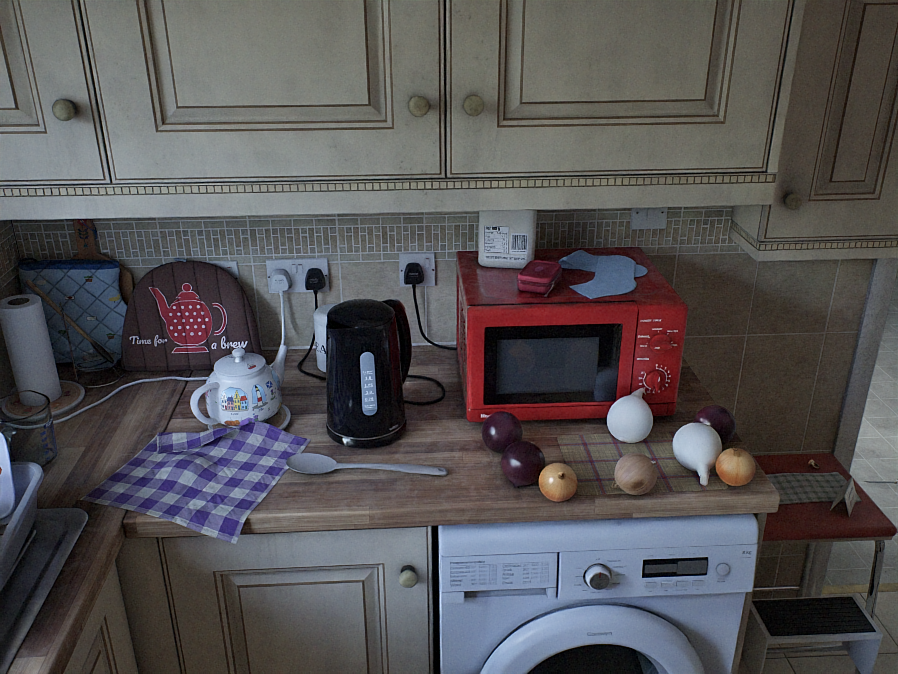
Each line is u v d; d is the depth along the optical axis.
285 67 1.442
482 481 1.585
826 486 2.094
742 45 1.472
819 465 2.182
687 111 1.525
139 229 1.957
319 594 1.615
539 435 1.731
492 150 1.522
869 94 1.747
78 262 1.945
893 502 3.037
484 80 1.470
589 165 1.545
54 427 1.767
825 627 1.973
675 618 1.661
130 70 1.428
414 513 1.511
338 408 1.666
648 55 1.470
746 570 1.597
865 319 2.153
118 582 1.546
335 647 1.674
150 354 1.971
